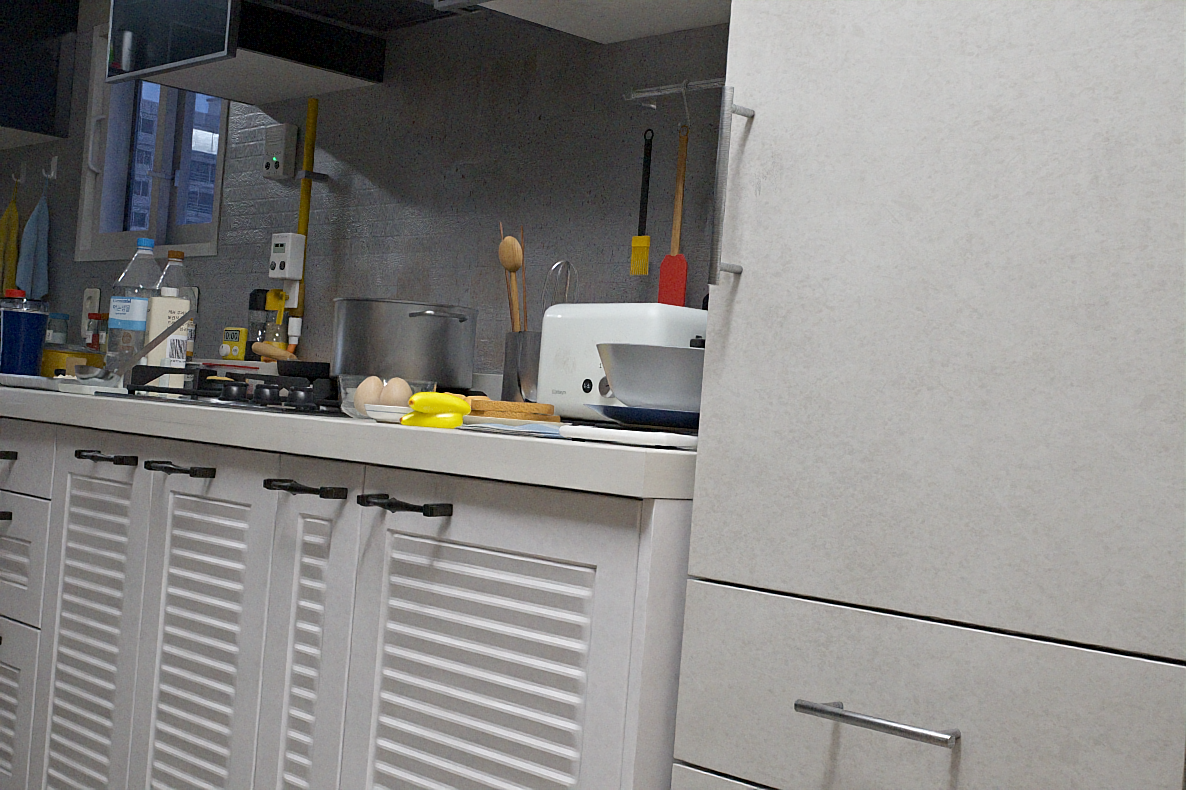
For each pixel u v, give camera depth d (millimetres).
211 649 2226
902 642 1413
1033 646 1318
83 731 2496
